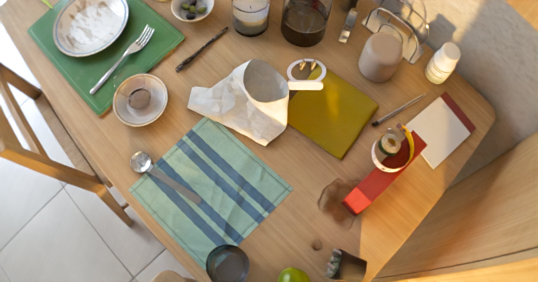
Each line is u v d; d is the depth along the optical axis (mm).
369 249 750
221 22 911
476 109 863
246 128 803
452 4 793
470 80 905
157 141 808
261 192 781
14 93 1646
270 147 813
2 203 1468
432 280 754
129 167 787
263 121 823
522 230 516
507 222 596
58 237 1440
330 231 760
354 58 892
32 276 1375
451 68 819
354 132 826
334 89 842
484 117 857
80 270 1402
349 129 827
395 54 807
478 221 743
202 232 750
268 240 750
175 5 897
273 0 938
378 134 832
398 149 670
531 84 751
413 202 784
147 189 773
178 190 771
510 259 486
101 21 892
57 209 1478
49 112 1130
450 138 829
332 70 879
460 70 911
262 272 729
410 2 889
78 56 864
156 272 1421
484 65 835
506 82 811
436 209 1192
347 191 788
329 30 915
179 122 824
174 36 887
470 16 775
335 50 897
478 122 852
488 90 875
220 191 778
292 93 856
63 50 849
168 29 893
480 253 605
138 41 881
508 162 849
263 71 854
